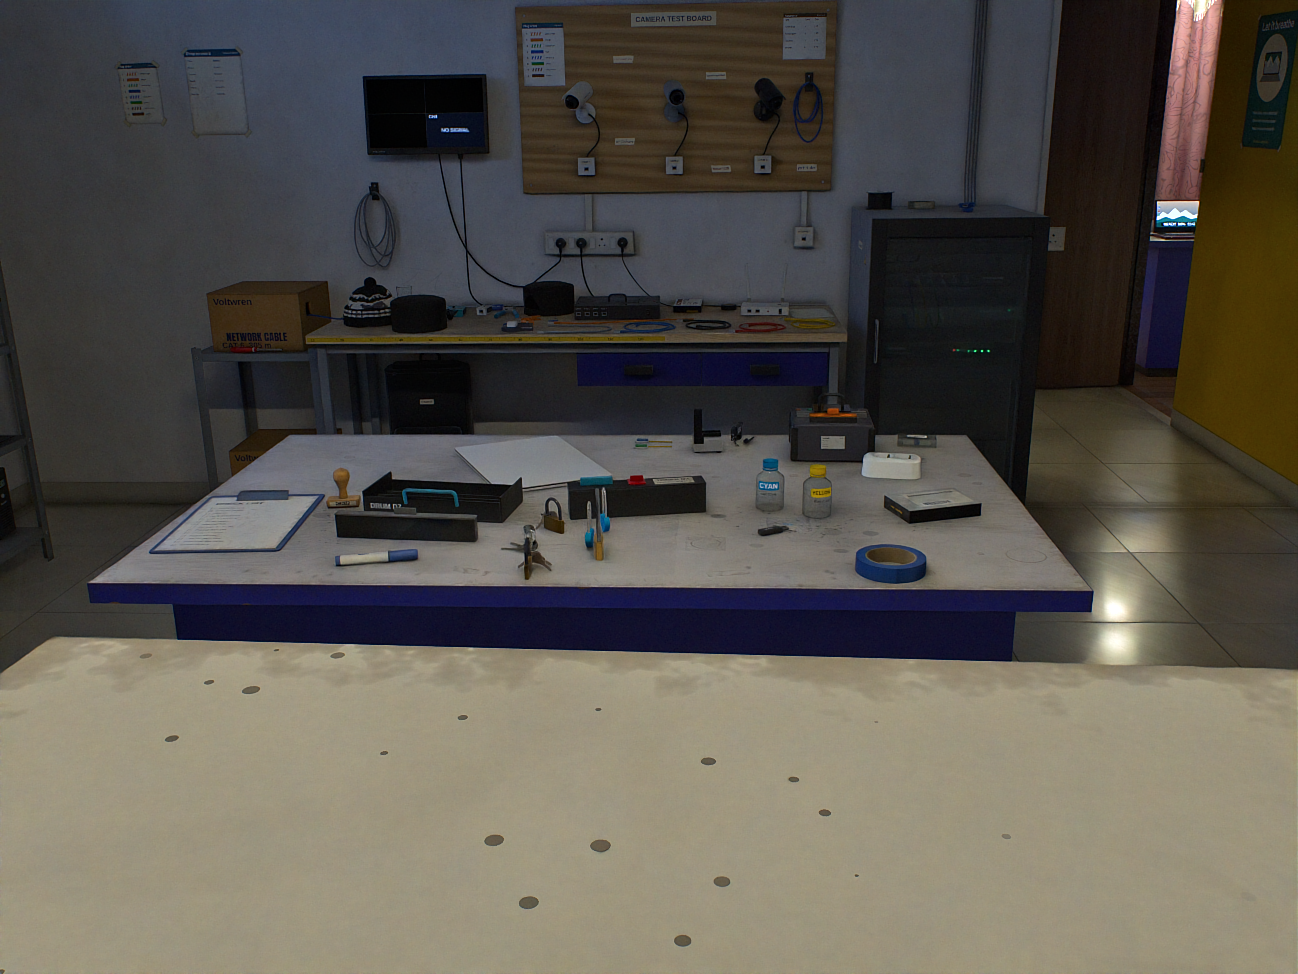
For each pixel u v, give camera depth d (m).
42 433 4.668
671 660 0.173
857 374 4.051
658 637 1.939
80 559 4.124
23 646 3.431
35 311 4.516
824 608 1.810
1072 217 6.228
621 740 0.151
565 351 3.867
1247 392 4.893
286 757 0.148
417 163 4.268
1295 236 4.494
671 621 1.929
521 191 4.278
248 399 4.574
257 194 4.333
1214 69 8.703
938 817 0.133
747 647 1.936
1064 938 0.113
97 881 0.124
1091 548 4.095
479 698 0.162
